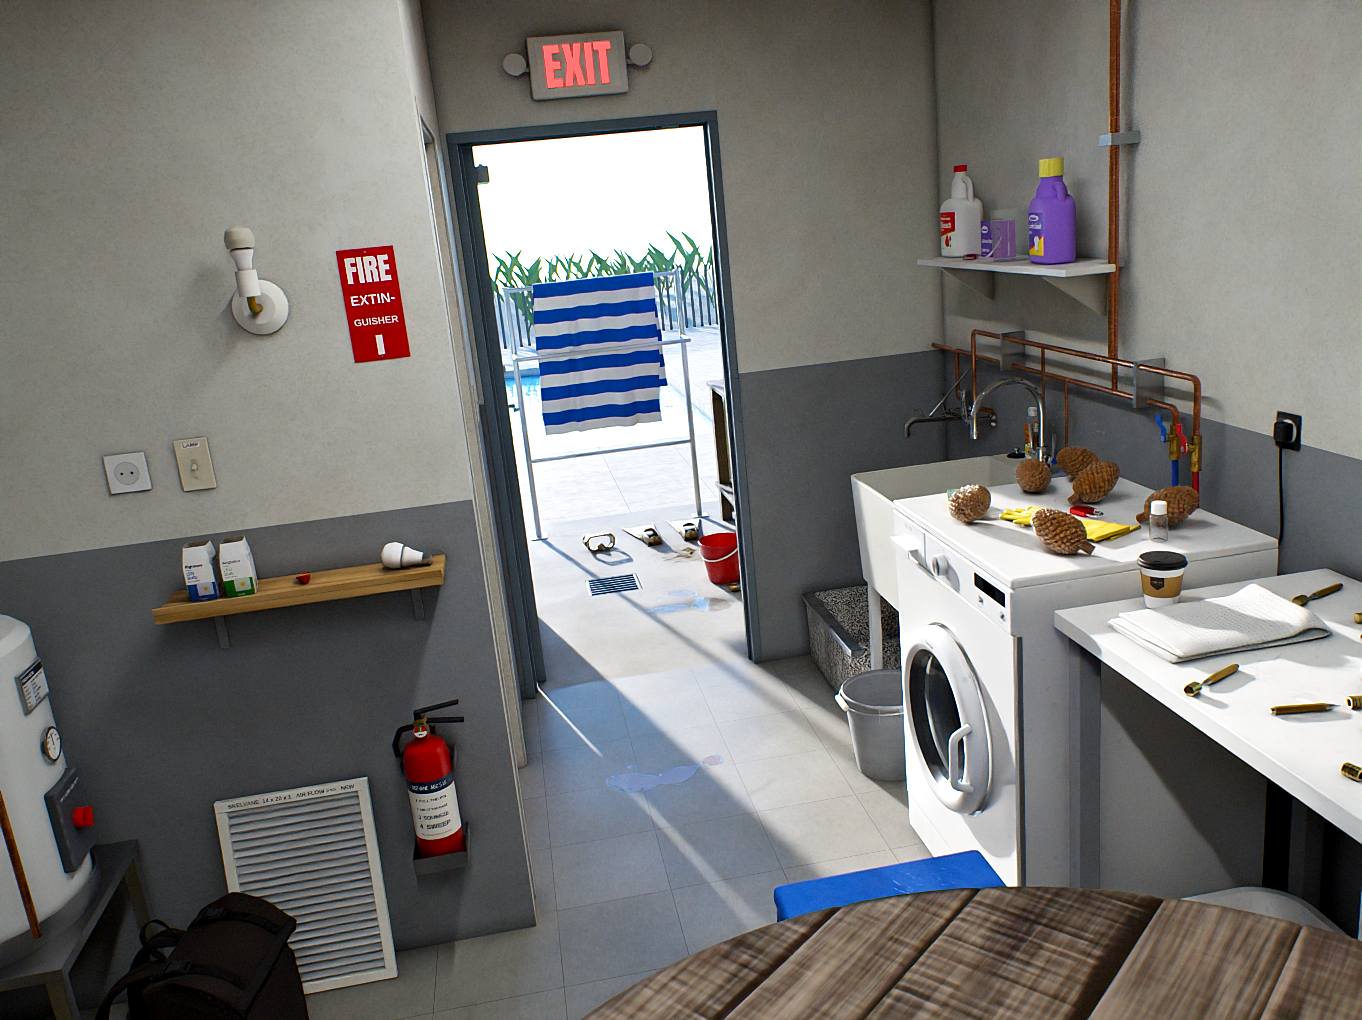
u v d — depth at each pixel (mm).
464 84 3631
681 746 3706
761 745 3660
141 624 2482
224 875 2660
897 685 3510
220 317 2351
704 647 4521
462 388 3335
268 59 2246
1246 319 2425
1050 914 1087
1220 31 2382
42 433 2349
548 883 3012
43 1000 2662
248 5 2217
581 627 4877
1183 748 2374
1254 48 2286
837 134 3871
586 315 6038
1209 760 2393
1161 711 2342
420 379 2452
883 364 4104
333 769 2641
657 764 3601
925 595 2716
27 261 2264
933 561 2559
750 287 3952
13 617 2432
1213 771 2402
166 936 2159
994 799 2453
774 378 4048
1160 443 2815
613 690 4197
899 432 4181
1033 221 2971
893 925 1095
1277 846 2566
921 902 1125
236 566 2371
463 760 2690
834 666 3943
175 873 2639
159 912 2656
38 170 2227
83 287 2293
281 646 2547
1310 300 2225
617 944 2732
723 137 3809
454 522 2543
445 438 2493
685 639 4624
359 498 2494
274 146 2288
